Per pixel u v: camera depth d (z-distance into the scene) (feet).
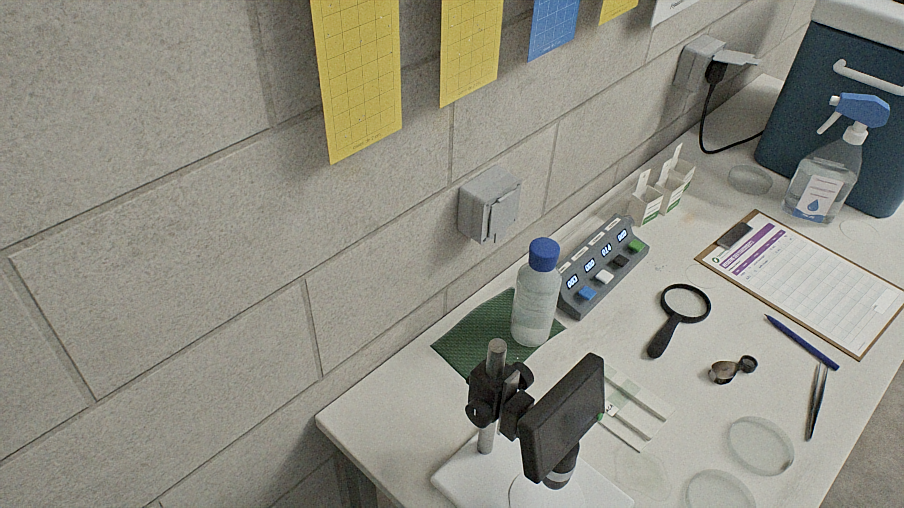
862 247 4.160
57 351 1.939
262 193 2.213
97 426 2.204
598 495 2.850
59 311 1.876
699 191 4.521
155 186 1.897
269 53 1.950
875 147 4.146
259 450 2.999
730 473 3.015
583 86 3.497
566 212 4.195
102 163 1.744
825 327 3.654
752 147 4.927
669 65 4.202
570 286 3.655
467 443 3.012
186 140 1.895
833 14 3.942
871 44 3.881
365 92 2.152
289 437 3.132
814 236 4.221
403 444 3.068
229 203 2.131
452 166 2.971
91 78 1.611
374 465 2.988
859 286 3.893
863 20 3.848
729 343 3.565
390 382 3.314
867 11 3.817
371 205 2.682
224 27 1.801
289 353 2.788
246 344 2.552
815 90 4.229
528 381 2.661
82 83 1.601
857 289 3.875
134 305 2.060
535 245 3.124
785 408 3.277
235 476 2.964
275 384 2.828
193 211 2.042
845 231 4.266
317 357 2.959
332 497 3.813
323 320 2.847
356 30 1.989
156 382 2.301
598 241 3.848
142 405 2.308
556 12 2.730
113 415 2.232
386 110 2.271
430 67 2.514
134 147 1.787
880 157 4.154
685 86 4.329
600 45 3.404
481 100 2.873
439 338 3.523
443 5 2.212
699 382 3.374
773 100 5.432
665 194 4.228
